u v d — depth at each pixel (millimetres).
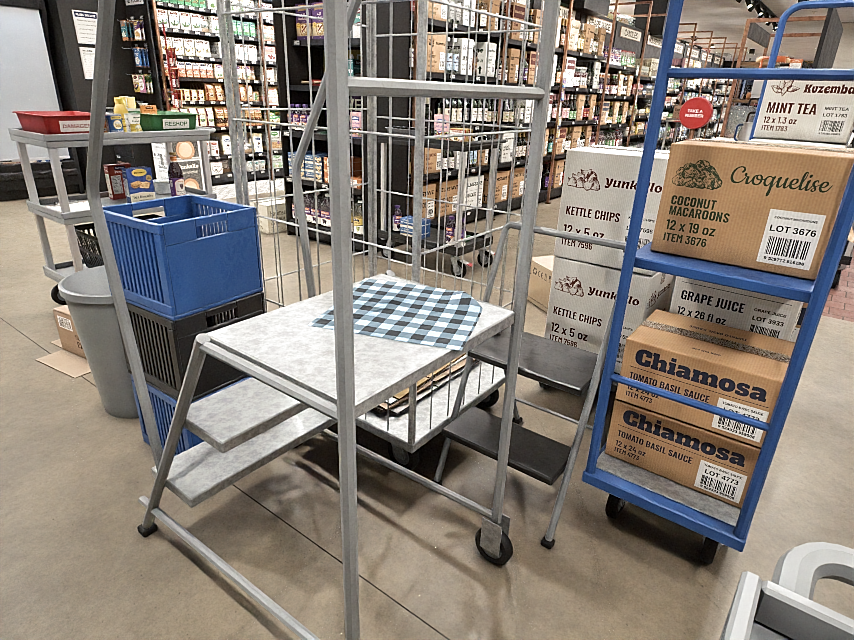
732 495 1392
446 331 1094
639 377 1444
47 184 5751
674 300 1679
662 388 1415
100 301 1833
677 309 1681
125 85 6077
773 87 1910
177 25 5917
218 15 1637
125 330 1222
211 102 6425
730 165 1189
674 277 2252
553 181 6666
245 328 1075
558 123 6093
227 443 1151
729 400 1323
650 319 1561
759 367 1303
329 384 885
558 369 1583
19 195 5620
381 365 952
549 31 994
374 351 1002
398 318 1147
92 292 2100
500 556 1467
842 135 1830
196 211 1875
